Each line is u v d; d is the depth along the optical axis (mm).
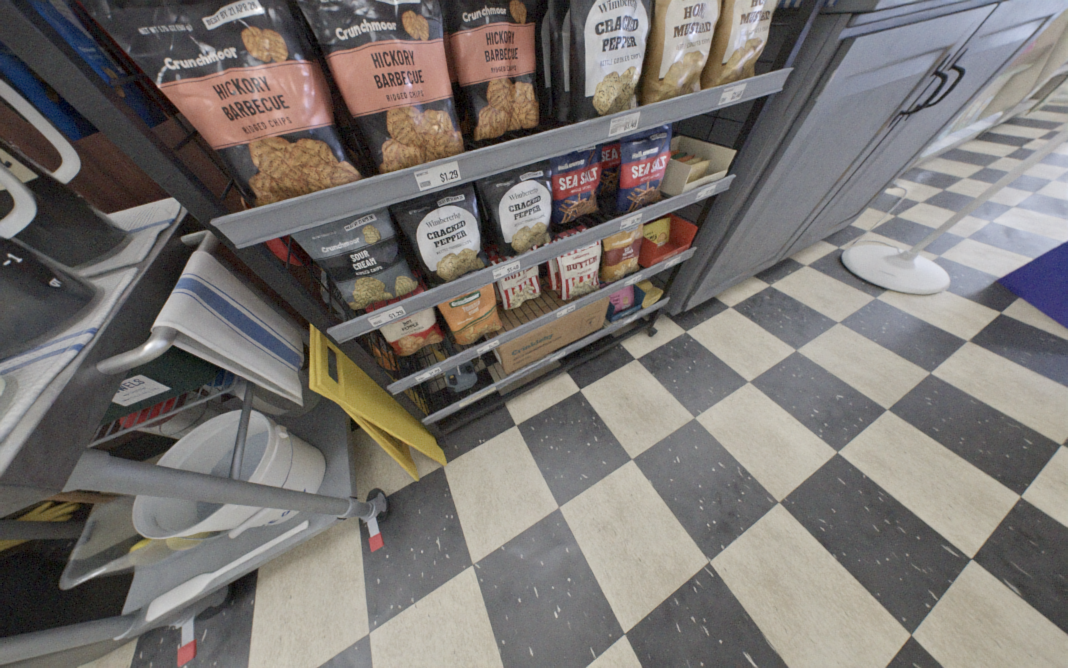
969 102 1010
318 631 709
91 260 419
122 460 318
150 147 246
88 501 741
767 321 1222
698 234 825
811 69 557
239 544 652
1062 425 865
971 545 708
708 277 993
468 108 425
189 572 625
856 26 506
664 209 644
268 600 756
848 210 1235
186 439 598
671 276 975
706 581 707
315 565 797
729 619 662
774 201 821
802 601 670
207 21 249
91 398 279
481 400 1092
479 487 892
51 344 297
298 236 411
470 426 1027
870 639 624
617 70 408
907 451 855
